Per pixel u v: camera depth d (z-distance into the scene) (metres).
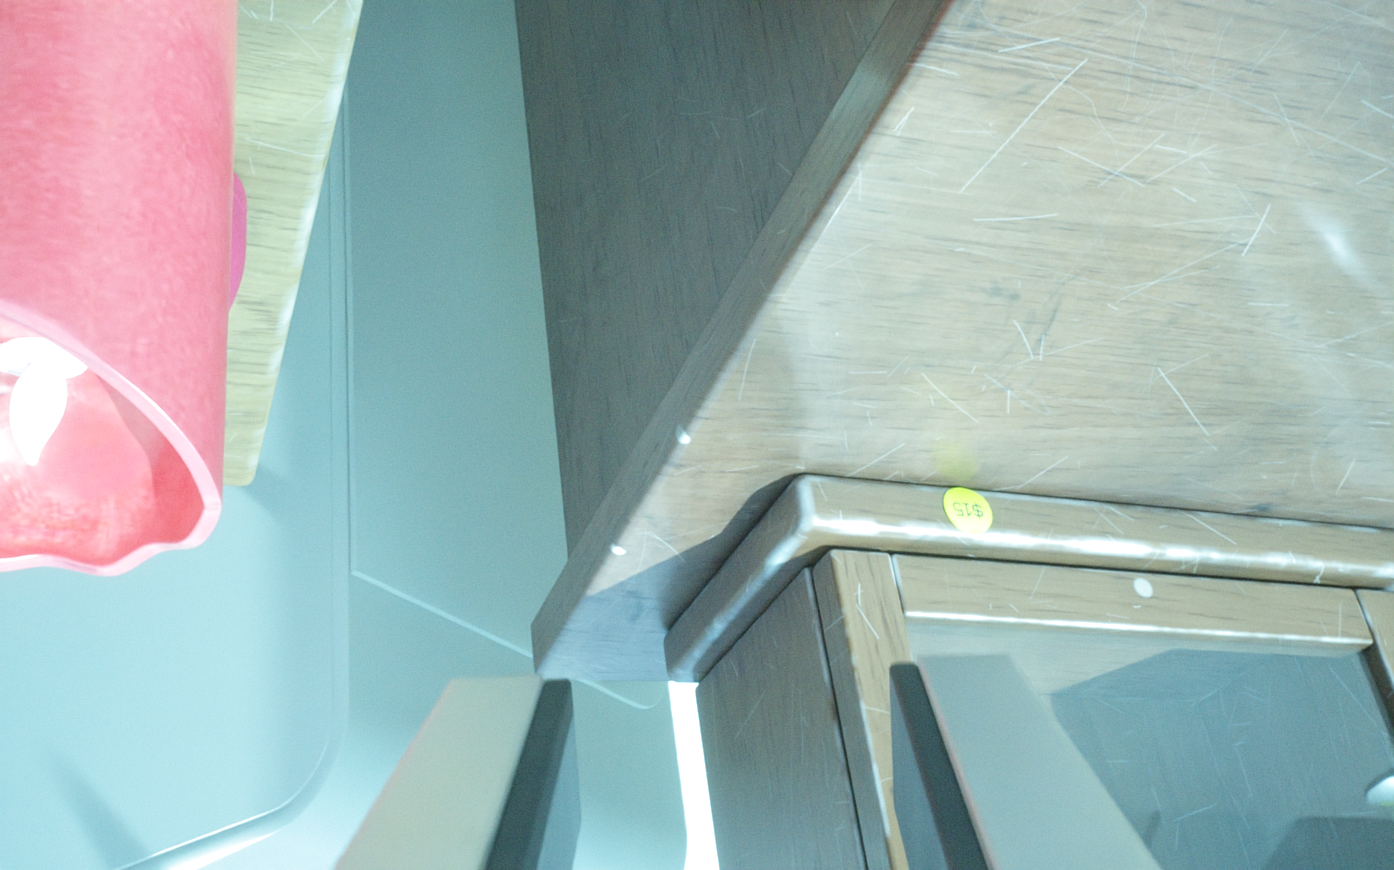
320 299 0.789
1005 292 0.457
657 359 0.587
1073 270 0.452
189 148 0.367
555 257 0.737
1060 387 0.506
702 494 0.536
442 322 0.845
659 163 0.603
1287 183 0.430
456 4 1.014
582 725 0.822
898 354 0.477
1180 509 0.590
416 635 0.726
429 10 0.976
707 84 0.559
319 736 0.667
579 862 0.796
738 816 0.572
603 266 0.662
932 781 0.090
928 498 0.543
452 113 0.950
